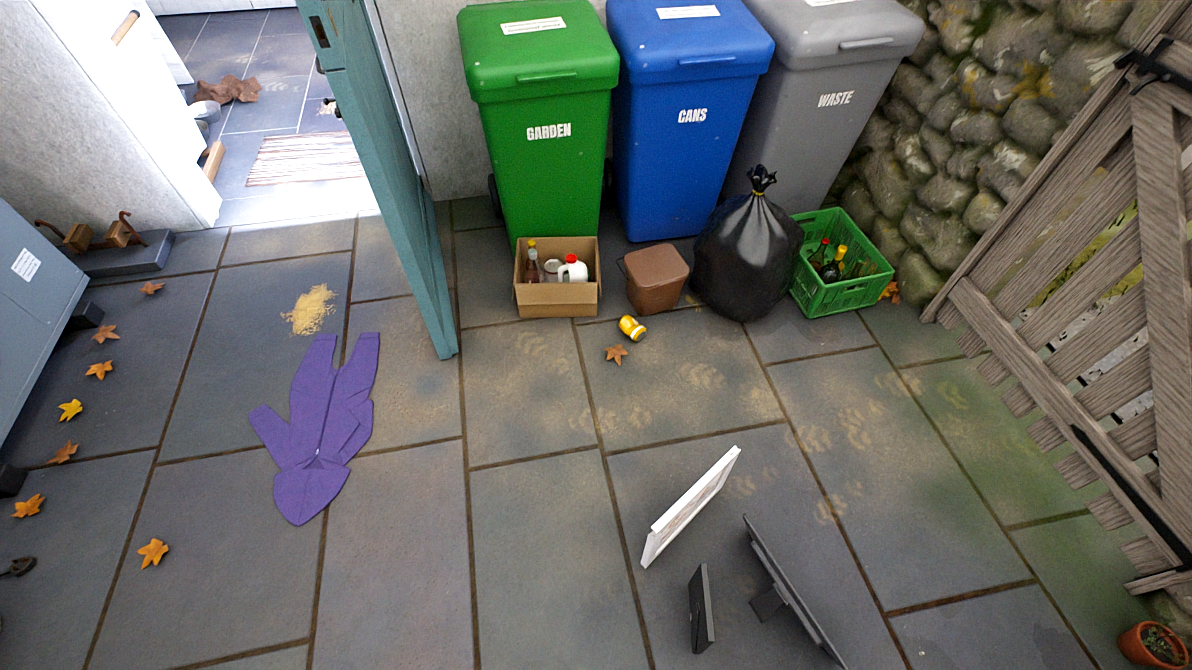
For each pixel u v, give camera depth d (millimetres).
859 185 2378
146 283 2185
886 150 2185
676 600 1482
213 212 2447
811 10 1776
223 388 1908
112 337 2029
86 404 1869
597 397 1884
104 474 1711
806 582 1512
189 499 1660
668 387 1910
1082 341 1529
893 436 1792
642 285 1944
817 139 2054
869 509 1640
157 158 2149
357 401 1856
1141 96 1290
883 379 1932
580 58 1603
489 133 1748
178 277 2245
